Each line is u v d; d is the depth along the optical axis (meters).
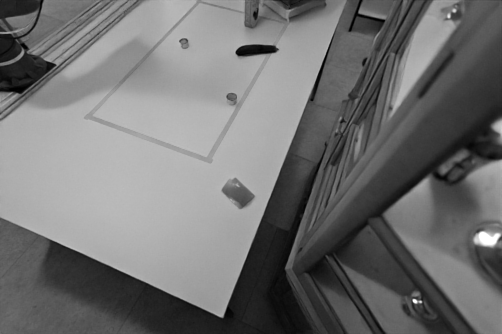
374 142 0.403
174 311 1.540
